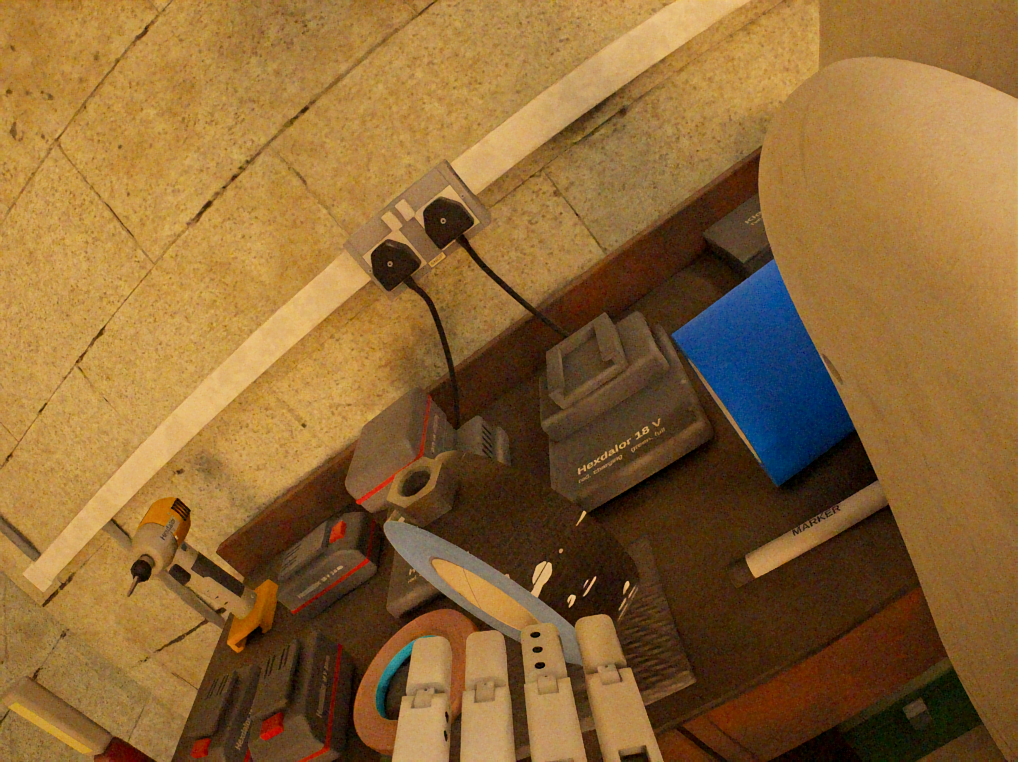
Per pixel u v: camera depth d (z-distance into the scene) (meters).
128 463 0.809
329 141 0.680
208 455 0.843
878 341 0.072
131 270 0.726
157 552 0.615
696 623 0.334
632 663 0.337
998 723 0.136
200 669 1.044
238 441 0.835
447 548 0.310
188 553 0.668
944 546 0.097
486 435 0.625
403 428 0.540
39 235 0.695
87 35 0.596
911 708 0.589
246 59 0.632
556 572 0.296
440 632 0.459
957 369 0.050
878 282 0.059
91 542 0.910
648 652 0.336
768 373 0.315
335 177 0.697
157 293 0.740
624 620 0.368
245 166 0.686
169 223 0.705
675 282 0.696
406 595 0.514
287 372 0.794
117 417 0.813
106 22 0.593
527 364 0.750
